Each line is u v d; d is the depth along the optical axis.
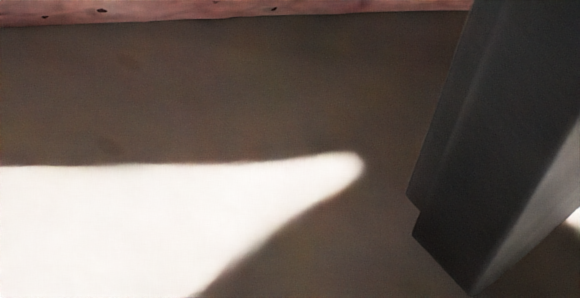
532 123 0.055
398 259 0.085
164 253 0.085
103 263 0.084
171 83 0.089
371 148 0.088
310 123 0.088
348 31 0.091
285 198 0.086
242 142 0.088
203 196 0.086
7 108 0.088
